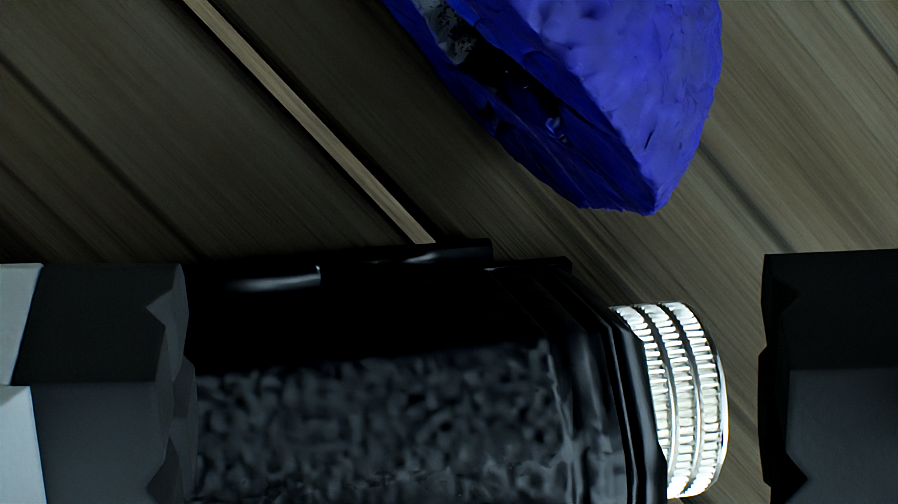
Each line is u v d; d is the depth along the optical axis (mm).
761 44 272
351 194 264
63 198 254
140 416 168
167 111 254
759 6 270
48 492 171
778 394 172
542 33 214
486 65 248
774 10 271
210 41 254
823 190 280
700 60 226
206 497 236
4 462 165
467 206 268
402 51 259
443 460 243
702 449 259
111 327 172
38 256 255
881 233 284
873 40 276
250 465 238
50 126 251
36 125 250
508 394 246
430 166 265
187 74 253
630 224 274
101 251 257
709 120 273
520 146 256
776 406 179
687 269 278
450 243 266
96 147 253
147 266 179
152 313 174
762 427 183
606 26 215
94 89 251
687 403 257
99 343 170
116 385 166
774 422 180
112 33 250
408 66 260
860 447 168
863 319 169
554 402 247
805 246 282
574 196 256
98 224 256
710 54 229
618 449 248
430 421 243
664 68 222
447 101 263
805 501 171
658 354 258
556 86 225
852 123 278
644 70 219
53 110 250
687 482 263
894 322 169
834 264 175
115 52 250
